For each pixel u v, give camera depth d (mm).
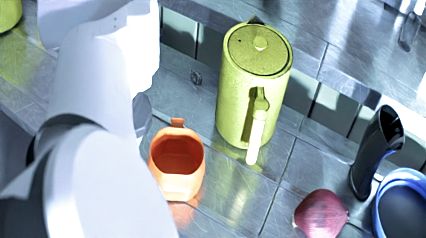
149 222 151
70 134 133
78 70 243
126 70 276
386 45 719
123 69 270
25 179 128
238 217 577
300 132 691
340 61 663
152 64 319
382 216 592
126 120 235
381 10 805
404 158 735
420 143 693
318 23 727
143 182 162
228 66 563
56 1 319
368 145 570
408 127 630
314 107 789
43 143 207
